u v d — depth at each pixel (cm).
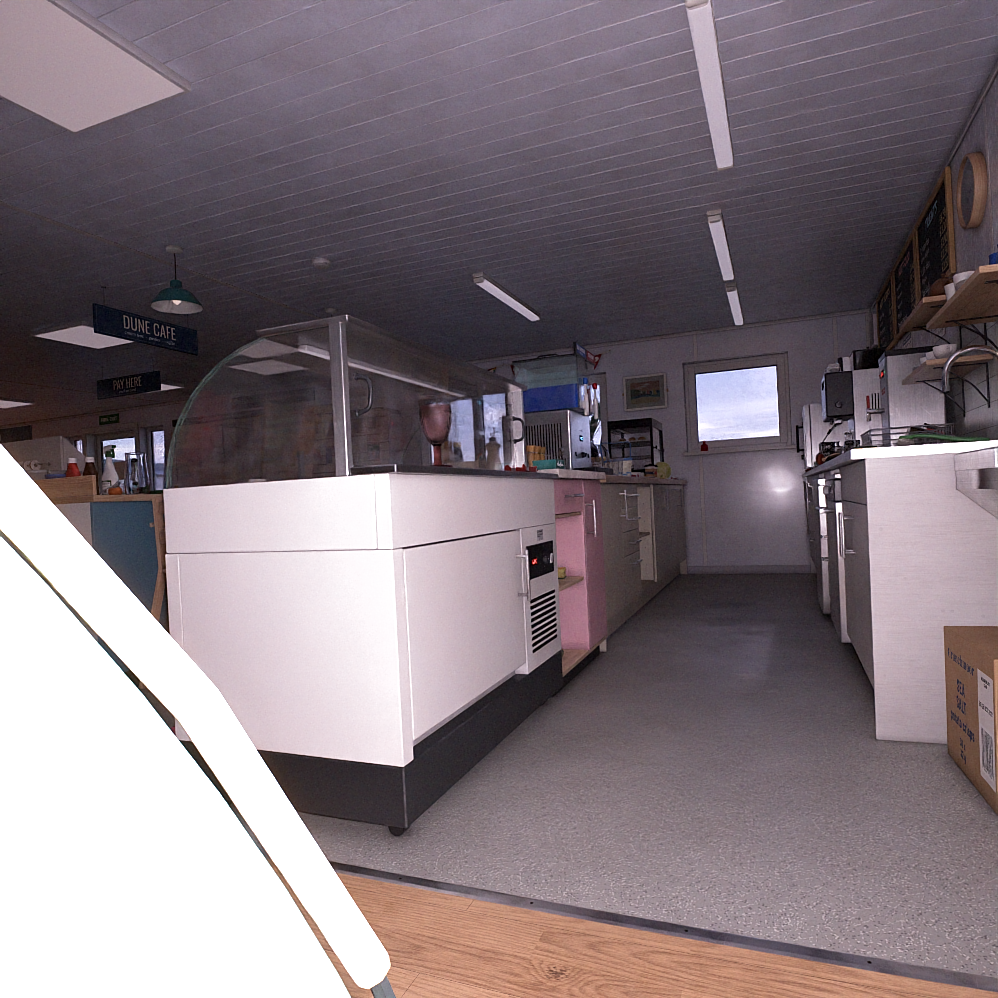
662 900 134.7
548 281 487.0
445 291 498.4
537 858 153.1
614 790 186.7
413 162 307.2
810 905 130.2
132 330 466.3
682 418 665.8
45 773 21.0
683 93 263.0
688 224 394.2
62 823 21.0
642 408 678.1
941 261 345.1
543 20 218.6
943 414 339.8
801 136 299.3
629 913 131.0
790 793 178.9
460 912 134.1
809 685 275.1
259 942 25.7
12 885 19.4
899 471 208.8
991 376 277.7
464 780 198.5
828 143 306.4
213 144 282.6
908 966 111.6
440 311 549.9
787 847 152.0
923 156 322.1
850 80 258.4
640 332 654.9
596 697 274.2
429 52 231.7
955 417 336.8
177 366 701.0
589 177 330.0
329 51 228.4
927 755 198.4
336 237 388.2
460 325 596.7
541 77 248.8
